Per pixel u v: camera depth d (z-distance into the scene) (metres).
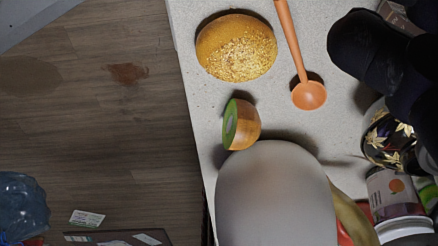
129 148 2.301
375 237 0.514
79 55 1.753
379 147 0.420
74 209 2.959
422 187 0.634
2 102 2.025
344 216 0.532
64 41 1.694
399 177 0.558
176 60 1.754
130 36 1.659
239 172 0.508
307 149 0.561
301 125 0.519
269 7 0.380
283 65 0.438
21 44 1.715
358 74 0.160
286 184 0.477
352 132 0.527
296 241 0.445
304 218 0.457
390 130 0.402
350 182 0.628
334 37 0.162
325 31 0.399
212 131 0.537
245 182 0.494
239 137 0.451
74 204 2.894
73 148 2.325
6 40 1.459
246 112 0.454
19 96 1.981
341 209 0.535
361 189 0.644
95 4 1.541
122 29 1.630
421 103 0.140
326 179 0.513
